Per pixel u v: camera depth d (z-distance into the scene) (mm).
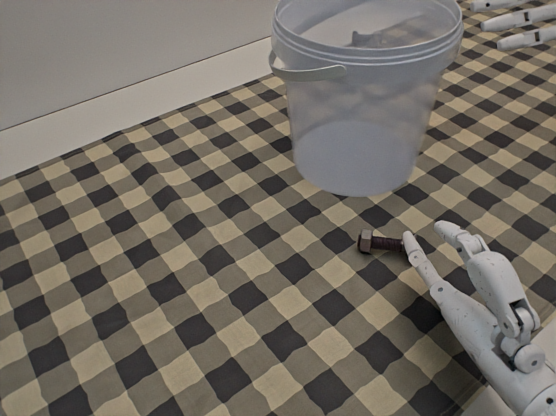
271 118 667
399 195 540
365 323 418
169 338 414
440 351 396
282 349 402
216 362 396
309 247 486
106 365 397
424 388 373
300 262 472
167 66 775
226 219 520
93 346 411
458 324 310
